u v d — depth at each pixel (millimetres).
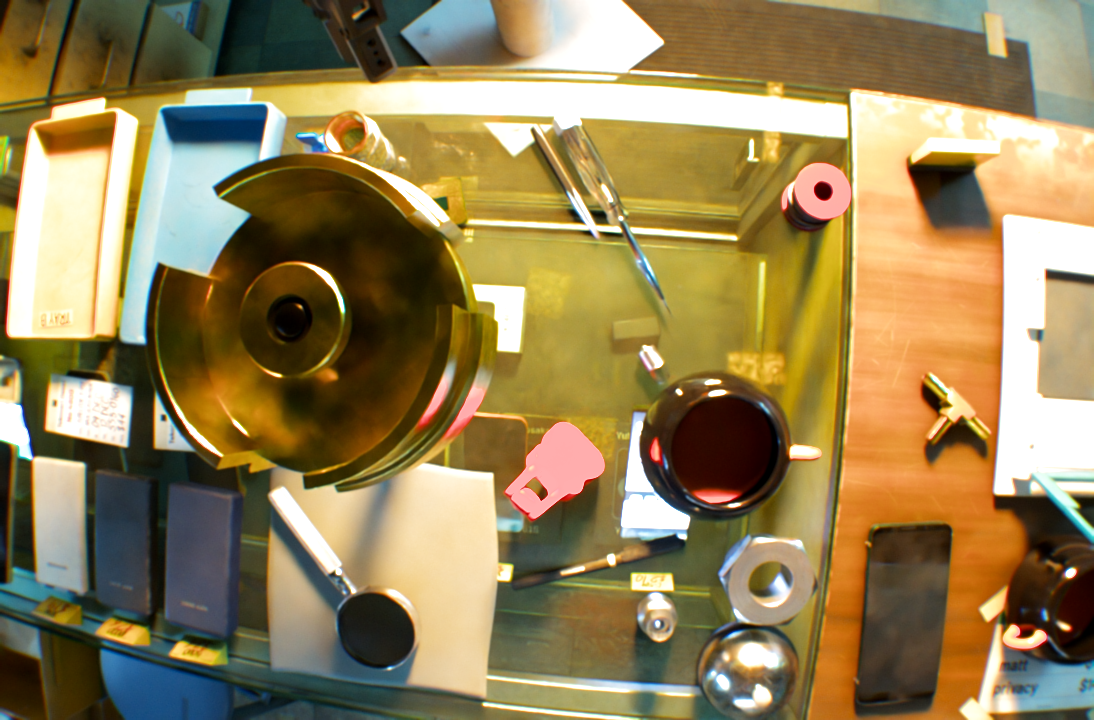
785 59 1443
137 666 1072
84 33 1063
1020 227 502
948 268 518
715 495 519
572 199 541
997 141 517
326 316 302
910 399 517
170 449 576
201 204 580
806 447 492
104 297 565
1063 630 481
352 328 341
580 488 493
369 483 329
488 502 546
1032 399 487
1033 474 472
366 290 341
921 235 521
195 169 582
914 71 1412
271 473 565
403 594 548
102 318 563
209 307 350
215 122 582
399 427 292
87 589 577
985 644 500
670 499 486
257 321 306
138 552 559
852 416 522
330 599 556
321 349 302
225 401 346
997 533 504
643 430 509
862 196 528
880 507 516
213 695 1053
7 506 586
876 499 517
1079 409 491
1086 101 1366
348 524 557
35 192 592
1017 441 496
